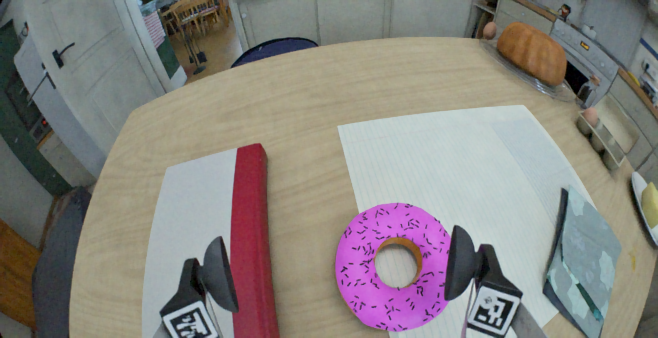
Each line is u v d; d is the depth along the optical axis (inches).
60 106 21.59
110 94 30.79
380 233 6.51
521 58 14.54
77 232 18.50
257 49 40.94
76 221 19.77
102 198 9.02
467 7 63.37
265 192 8.63
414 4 60.61
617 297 3.60
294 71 15.45
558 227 6.65
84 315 4.32
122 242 7.36
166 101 15.12
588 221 6.42
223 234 6.92
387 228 6.62
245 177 8.41
